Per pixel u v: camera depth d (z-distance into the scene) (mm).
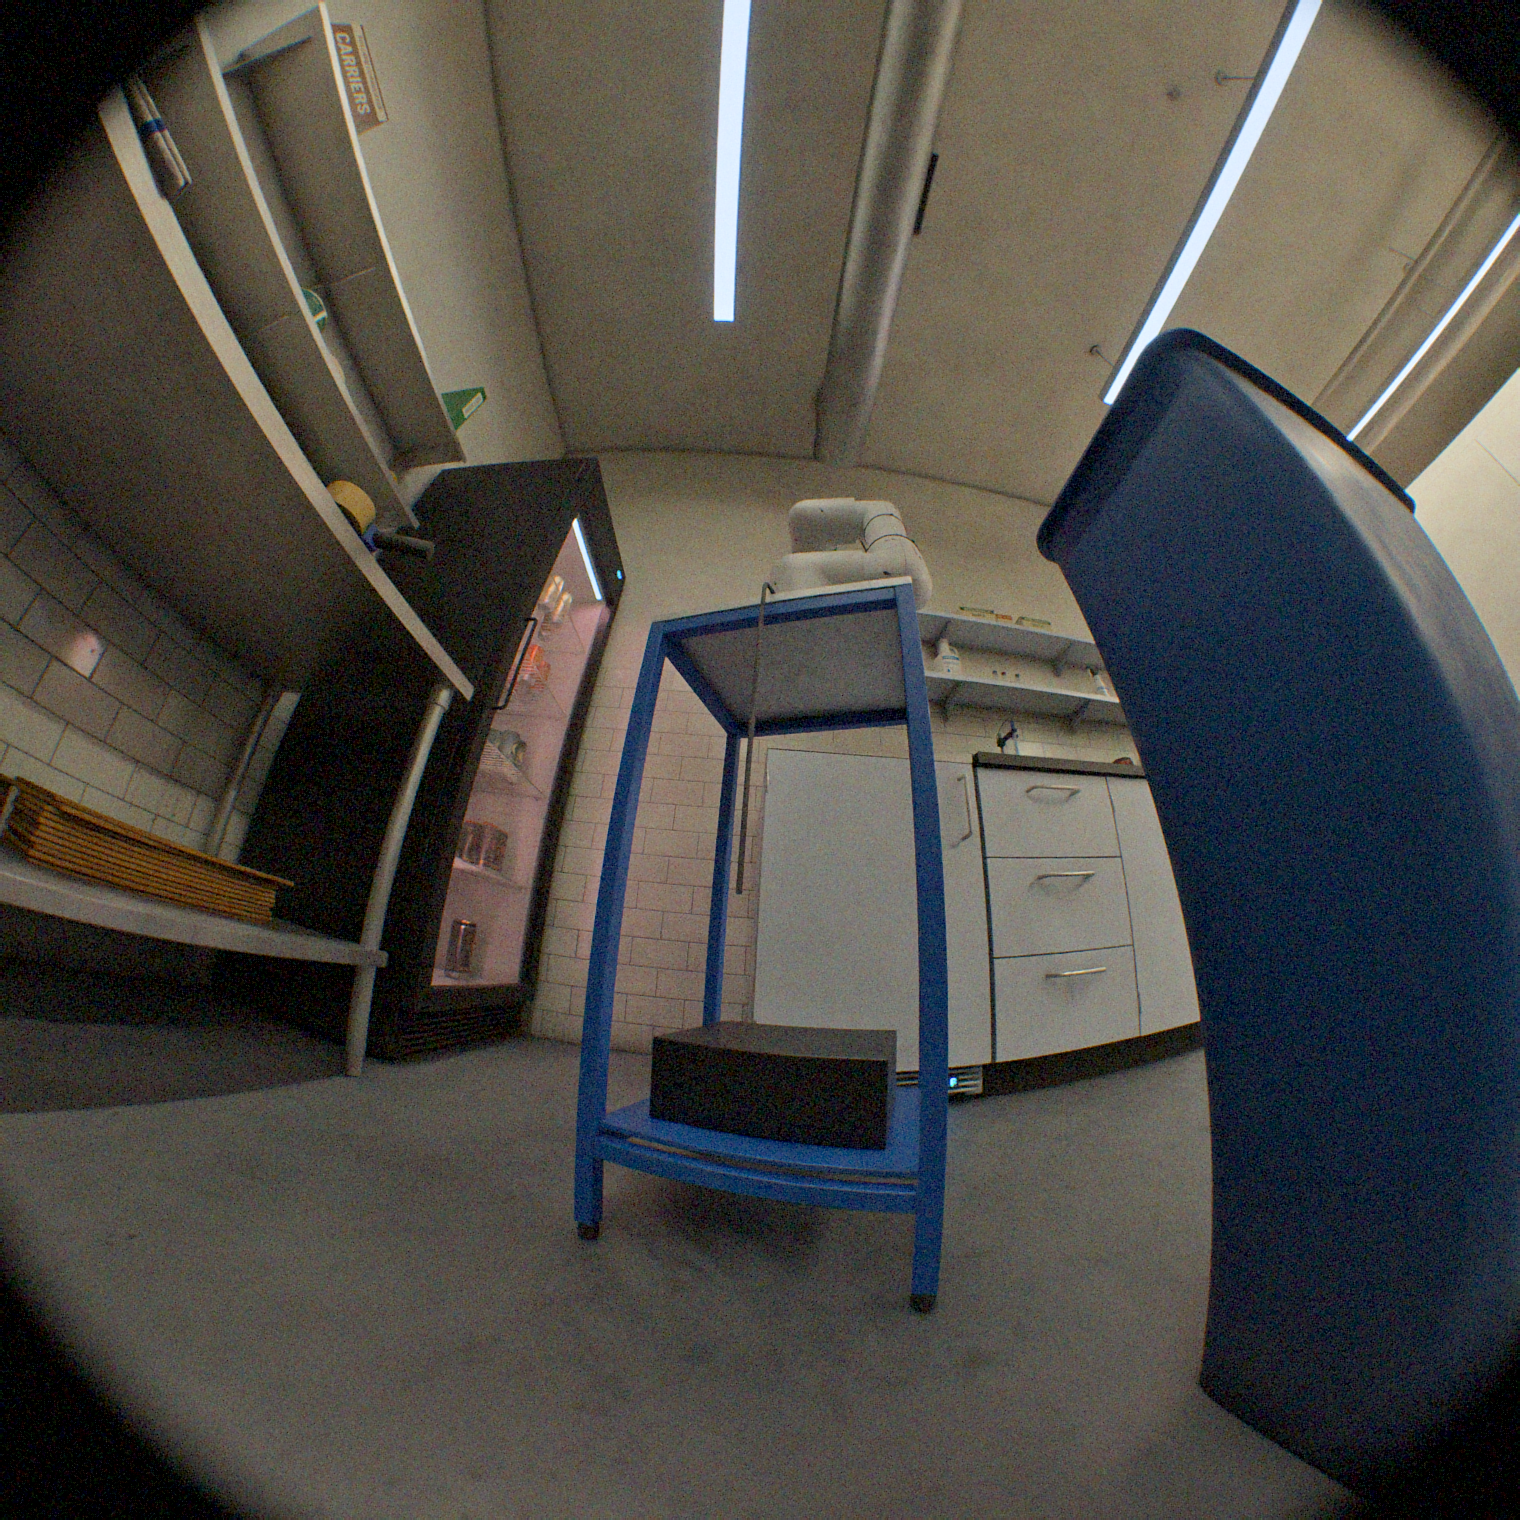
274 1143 285
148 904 283
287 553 524
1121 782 1267
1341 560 148
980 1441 111
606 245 1525
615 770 1779
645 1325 230
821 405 2071
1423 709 112
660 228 1480
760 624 581
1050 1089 930
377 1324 136
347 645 772
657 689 653
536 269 1574
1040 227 1339
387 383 1009
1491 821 80
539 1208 383
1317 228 760
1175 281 1179
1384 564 133
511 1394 125
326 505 481
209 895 427
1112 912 1092
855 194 1139
